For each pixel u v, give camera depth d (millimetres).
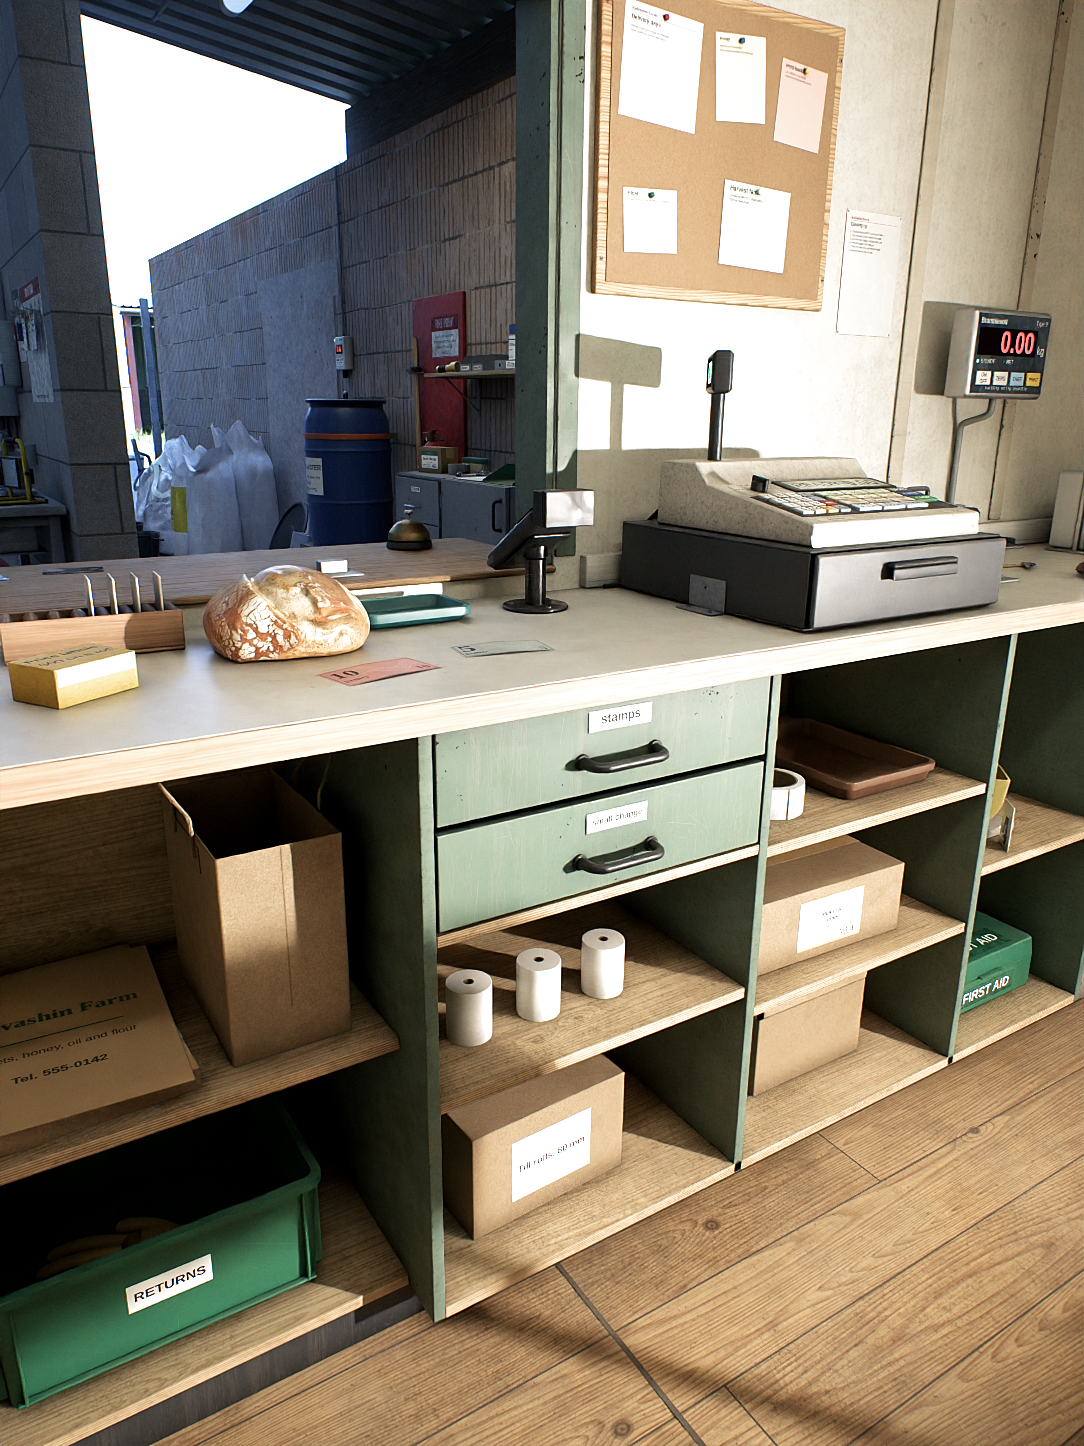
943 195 1940
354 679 1127
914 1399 1306
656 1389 1315
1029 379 2050
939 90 1857
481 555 1779
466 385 5127
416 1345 1374
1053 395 2280
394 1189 1376
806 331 1845
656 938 1630
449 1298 1342
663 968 1543
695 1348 1373
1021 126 2004
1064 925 2052
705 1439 1252
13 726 954
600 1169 1555
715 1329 1402
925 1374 1340
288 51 5401
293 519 7374
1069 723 1977
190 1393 1250
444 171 4996
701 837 1356
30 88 3248
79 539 3665
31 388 4112
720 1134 1603
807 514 1410
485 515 4282
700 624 1436
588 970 1458
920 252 1937
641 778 1271
